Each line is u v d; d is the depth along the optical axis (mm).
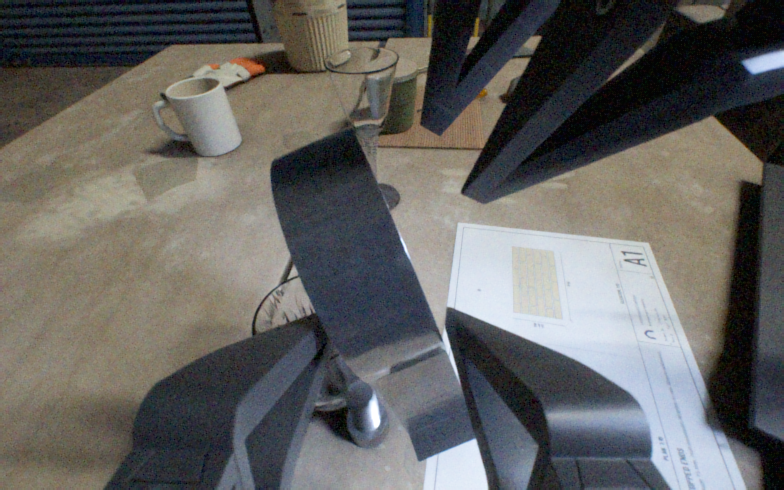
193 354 324
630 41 62
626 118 82
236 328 341
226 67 797
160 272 397
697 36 77
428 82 130
